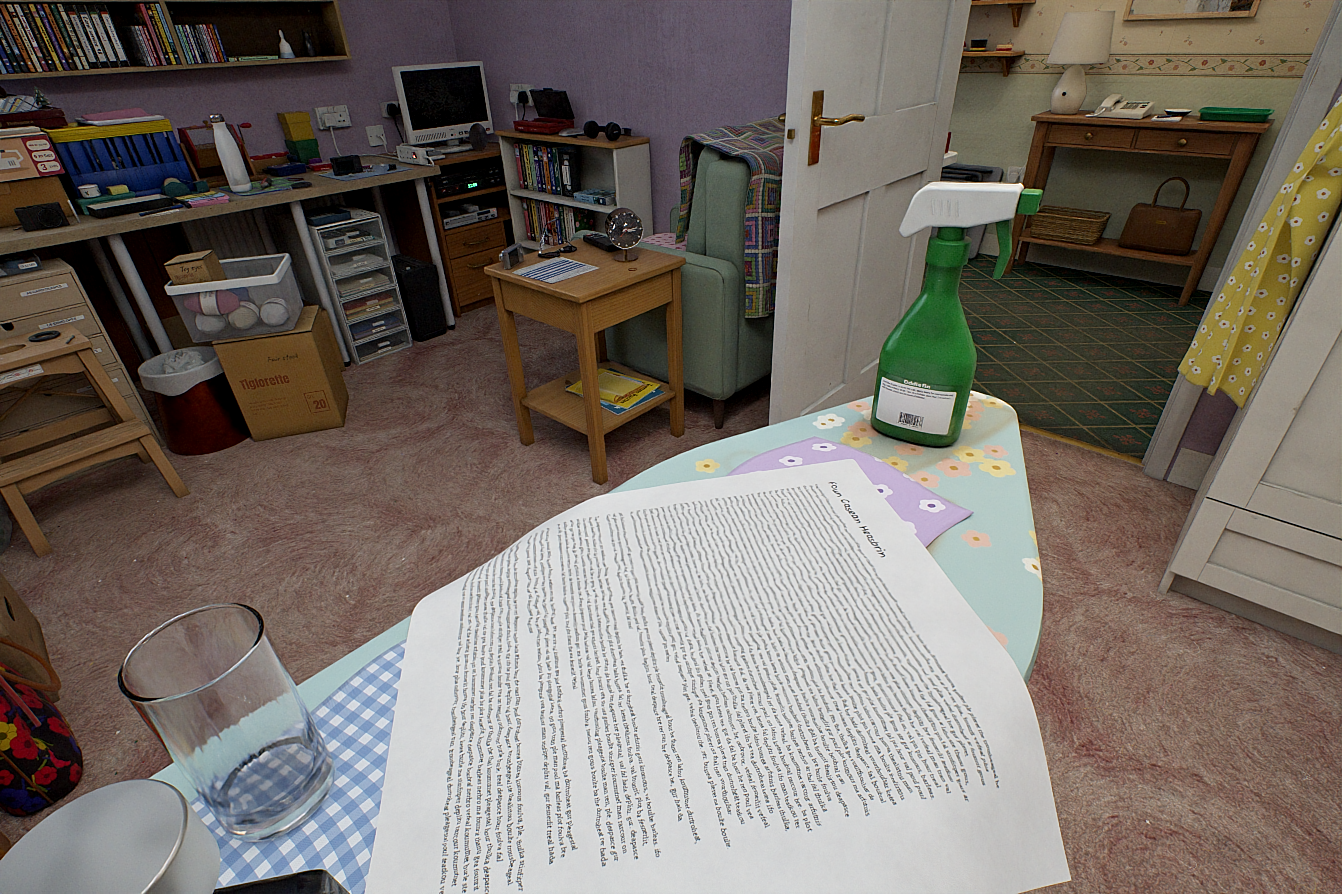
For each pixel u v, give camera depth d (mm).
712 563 492
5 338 1995
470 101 3224
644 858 320
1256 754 1293
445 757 368
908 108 1823
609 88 2843
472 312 3442
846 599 458
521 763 363
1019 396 2521
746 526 526
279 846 330
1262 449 1377
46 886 147
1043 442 2248
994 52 3396
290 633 1629
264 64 2707
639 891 308
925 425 606
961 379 577
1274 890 1095
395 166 2777
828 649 423
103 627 1664
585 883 312
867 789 344
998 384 2607
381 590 1745
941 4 1780
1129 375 2638
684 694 397
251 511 2053
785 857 318
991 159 3786
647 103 2745
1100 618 1593
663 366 2352
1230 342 1440
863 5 1519
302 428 2431
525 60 3100
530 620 451
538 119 3086
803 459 606
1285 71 2895
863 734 371
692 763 360
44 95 2239
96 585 1793
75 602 1741
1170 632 1551
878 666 410
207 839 167
